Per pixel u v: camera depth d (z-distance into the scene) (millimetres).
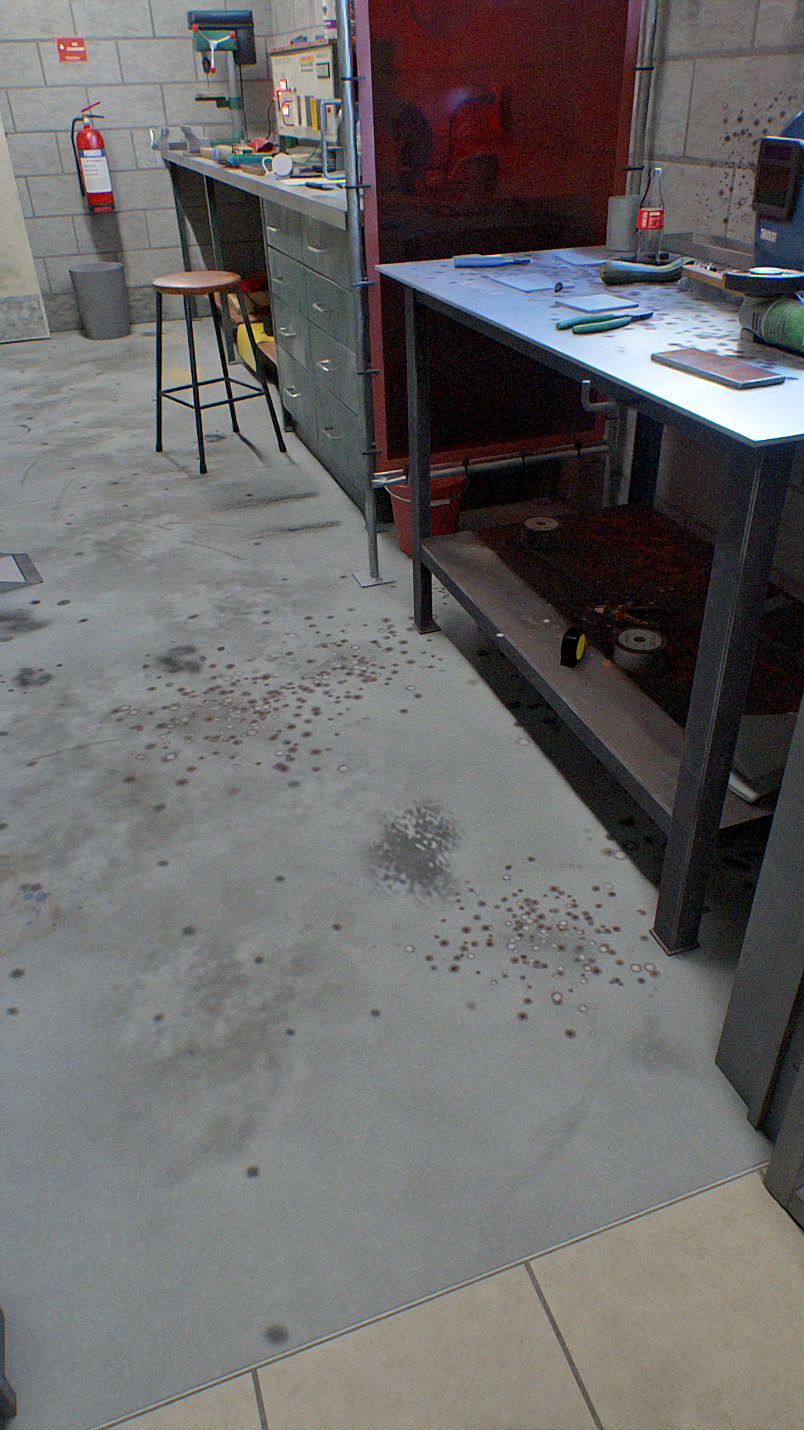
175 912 1631
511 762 1960
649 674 1775
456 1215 1182
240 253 5737
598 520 2393
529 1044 1388
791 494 2116
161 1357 1059
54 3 4847
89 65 5025
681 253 2009
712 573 1197
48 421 4093
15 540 3011
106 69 5058
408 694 2189
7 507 3254
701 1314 1080
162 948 1563
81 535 3029
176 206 5430
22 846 1785
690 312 1532
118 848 1773
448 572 2167
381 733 2061
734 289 1304
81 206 5340
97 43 4989
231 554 2873
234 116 5155
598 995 1458
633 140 2385
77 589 2701
